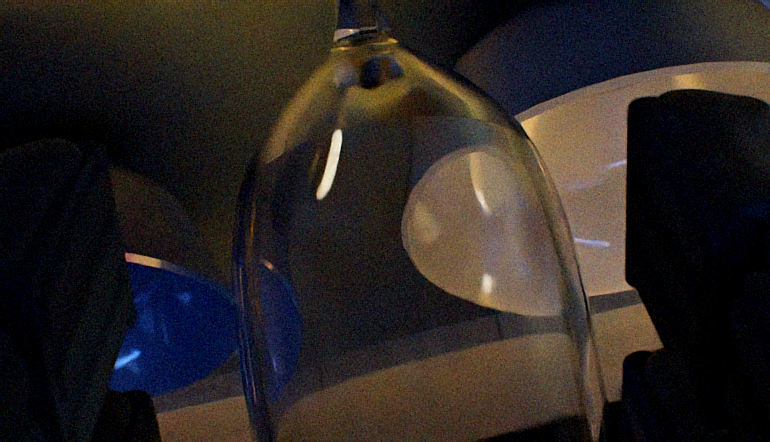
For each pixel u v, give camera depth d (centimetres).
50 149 11.0
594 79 31.1
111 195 11.5
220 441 72.2
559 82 31.6
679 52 31.2
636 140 11.2
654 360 12.5
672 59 31.0
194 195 45.8
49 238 9.7
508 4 38.1
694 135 10.5
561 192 43.5
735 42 31.7
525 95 32.0
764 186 9.5
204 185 45.3
